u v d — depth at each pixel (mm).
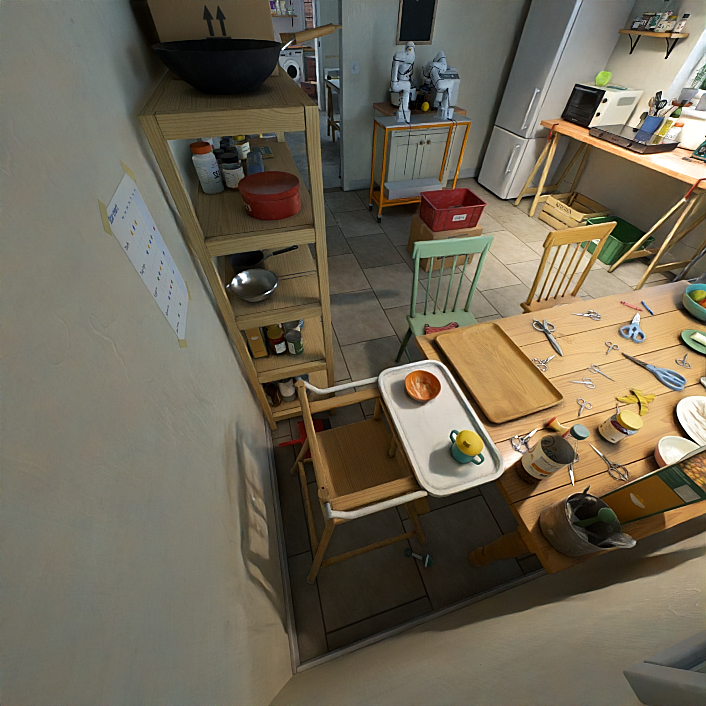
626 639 370
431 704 391
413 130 3213
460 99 3635
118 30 708
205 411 745
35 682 227
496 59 3439
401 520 1496
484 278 2799
